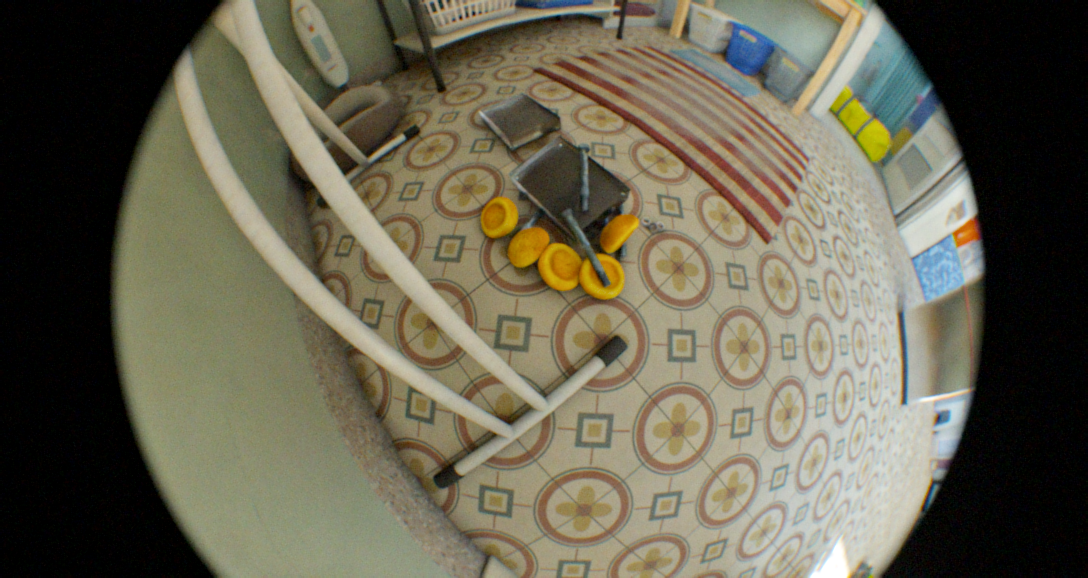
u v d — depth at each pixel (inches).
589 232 16.63
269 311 9.34
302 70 16.48
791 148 22.15
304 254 15.95
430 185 19.40
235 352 5.62
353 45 19.67
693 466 12.50
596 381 14.54
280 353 8.85
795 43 18.78
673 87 24.64
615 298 16.09
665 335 15.27
